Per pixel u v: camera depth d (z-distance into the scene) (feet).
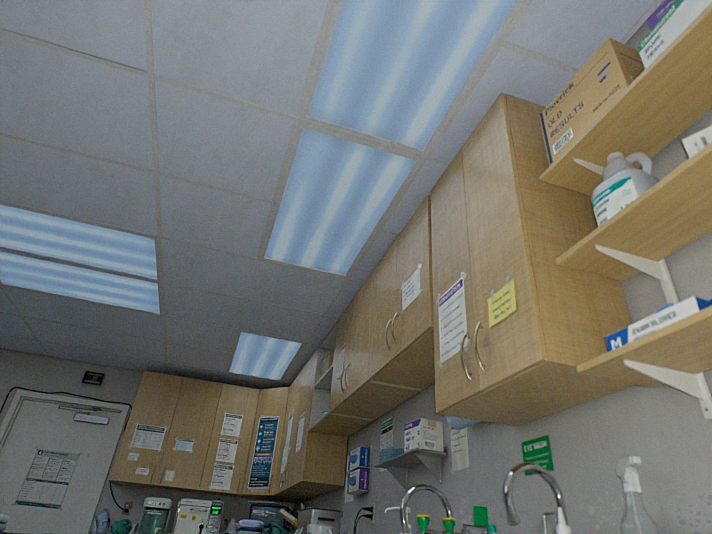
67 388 15.964
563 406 4.888
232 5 5.342
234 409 16.264
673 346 3.265
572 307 4.269
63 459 15.149
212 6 5.369
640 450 4.027
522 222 4.642
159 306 12.242
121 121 6.943
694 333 3.075
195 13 5.454
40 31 5.823
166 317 12.839
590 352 4.068
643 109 4.110
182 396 15.953
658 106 4.073
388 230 8.752
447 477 6.971
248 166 7.577
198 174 7.830
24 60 6.165
